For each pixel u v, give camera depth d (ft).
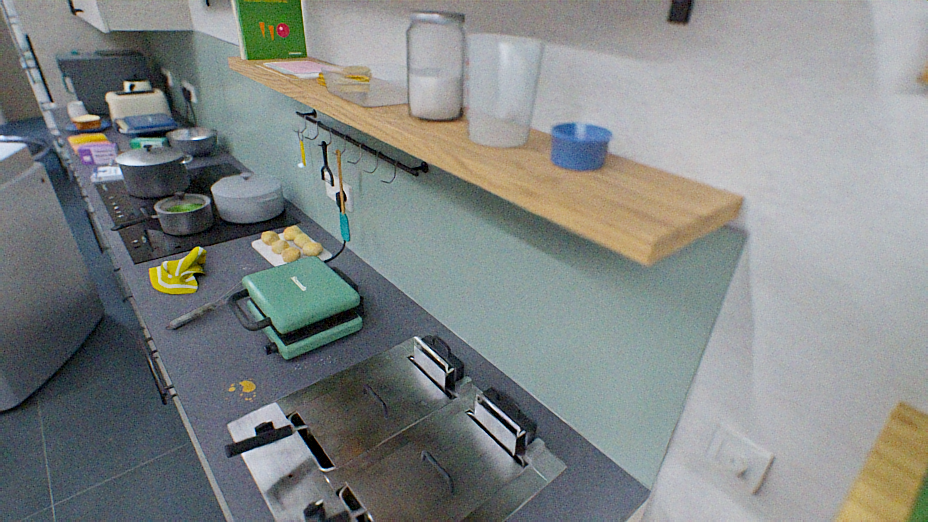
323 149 4.544
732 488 2.583
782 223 2.008
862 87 1.684
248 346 3.936
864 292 1.862
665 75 2.191
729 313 2.301
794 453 2.266
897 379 1.866
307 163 5.615
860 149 1.740
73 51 9.150
